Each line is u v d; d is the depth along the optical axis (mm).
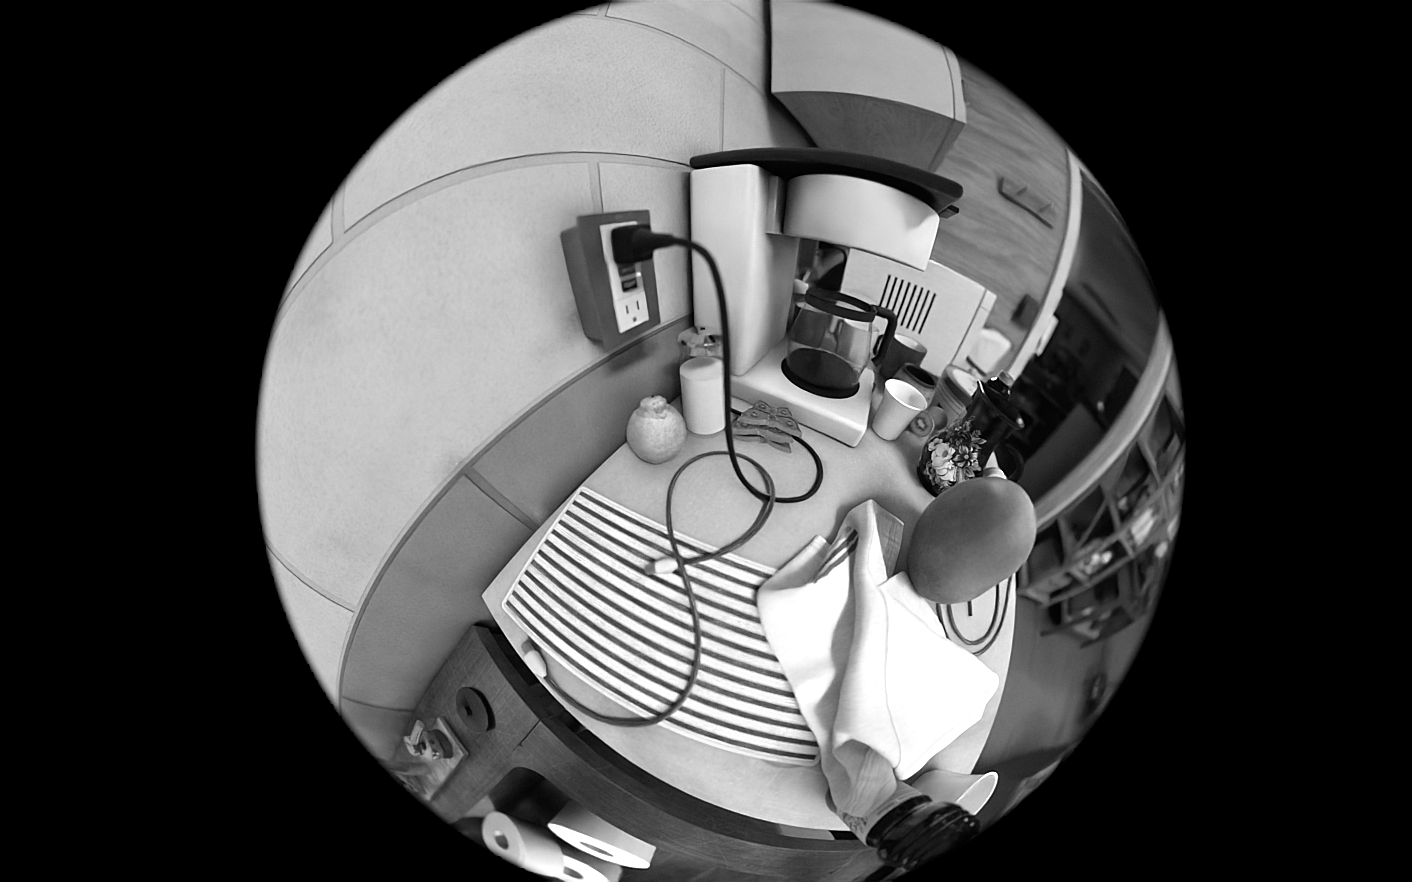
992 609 144
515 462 184
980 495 118
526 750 73
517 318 134
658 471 281
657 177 149
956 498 143
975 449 189
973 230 341
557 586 184
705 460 293
